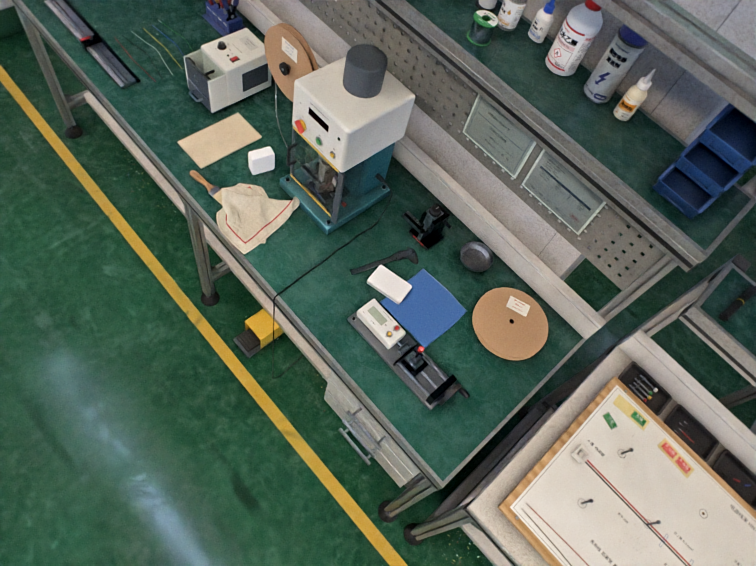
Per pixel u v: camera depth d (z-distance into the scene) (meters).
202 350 2.347
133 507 2.017
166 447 2.136
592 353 2.663
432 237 1.849
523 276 1.828
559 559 1.402
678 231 1.084
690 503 1.531
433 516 1.972
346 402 1.749
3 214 2.493
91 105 2.616
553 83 1.239
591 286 2.856
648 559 1.438
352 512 2.136
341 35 1.909
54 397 2.154
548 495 1.476
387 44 1.764
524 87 1.215
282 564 2.010
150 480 2.070
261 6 2.143
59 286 2.375
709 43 0.667
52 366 2.209
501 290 1.783
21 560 1.878
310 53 1.574
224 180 1.838
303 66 1.598
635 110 1.190
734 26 1.082
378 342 1.633
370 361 1.615
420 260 1.815
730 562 1.469
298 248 1.759
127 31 2.097
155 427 2.165
